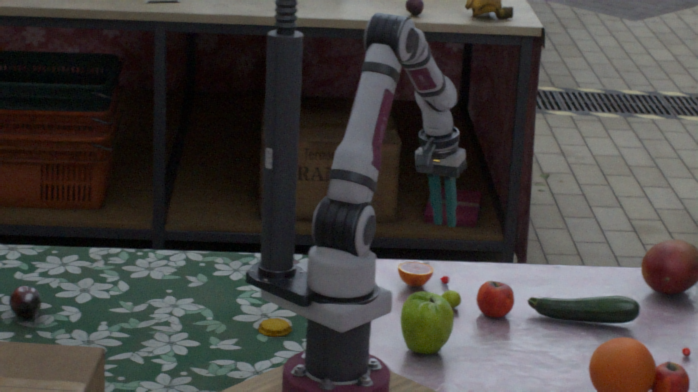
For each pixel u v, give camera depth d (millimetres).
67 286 2854
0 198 4924
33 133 4842
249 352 2627
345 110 6126
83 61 5156
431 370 2599
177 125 5851
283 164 2336
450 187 2718
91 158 4883
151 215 4930
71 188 4921
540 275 3015
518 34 4658
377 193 4931
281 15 2273
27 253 2995
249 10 4677
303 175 4895
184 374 2539
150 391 2477
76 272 2918
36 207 4942
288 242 2385
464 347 2690
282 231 2373
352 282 2332
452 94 2652
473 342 2711
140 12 4608
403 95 6340
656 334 2777
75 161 4873
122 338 2657
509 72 5322
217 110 6046
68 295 2817
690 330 2801
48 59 5149
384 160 4895
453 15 4740
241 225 4883
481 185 5351
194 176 5302
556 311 2798
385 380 2409
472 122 6383
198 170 5363
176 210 4983
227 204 5057
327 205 2330
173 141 5669
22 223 4846
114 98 5021
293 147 2336
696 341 2757
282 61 2283
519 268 3044
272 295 2411
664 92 7330
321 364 2384
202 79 6303
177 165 5461
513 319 2811
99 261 2974
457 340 2716
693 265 2902
